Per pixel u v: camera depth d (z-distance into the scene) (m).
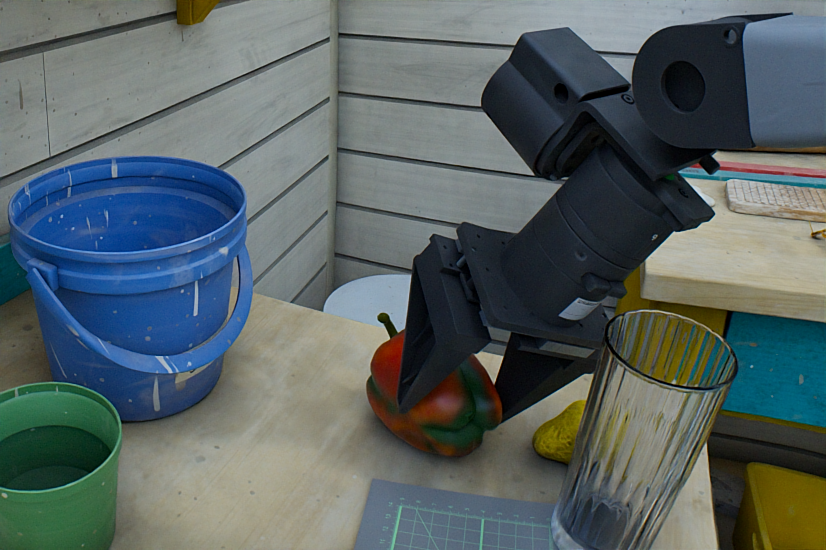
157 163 0.577
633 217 0.304
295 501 0.368
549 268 0.336
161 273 0.414
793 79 0.220
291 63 1.160
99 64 0.740
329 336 0.543
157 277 0.412
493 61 1.178
